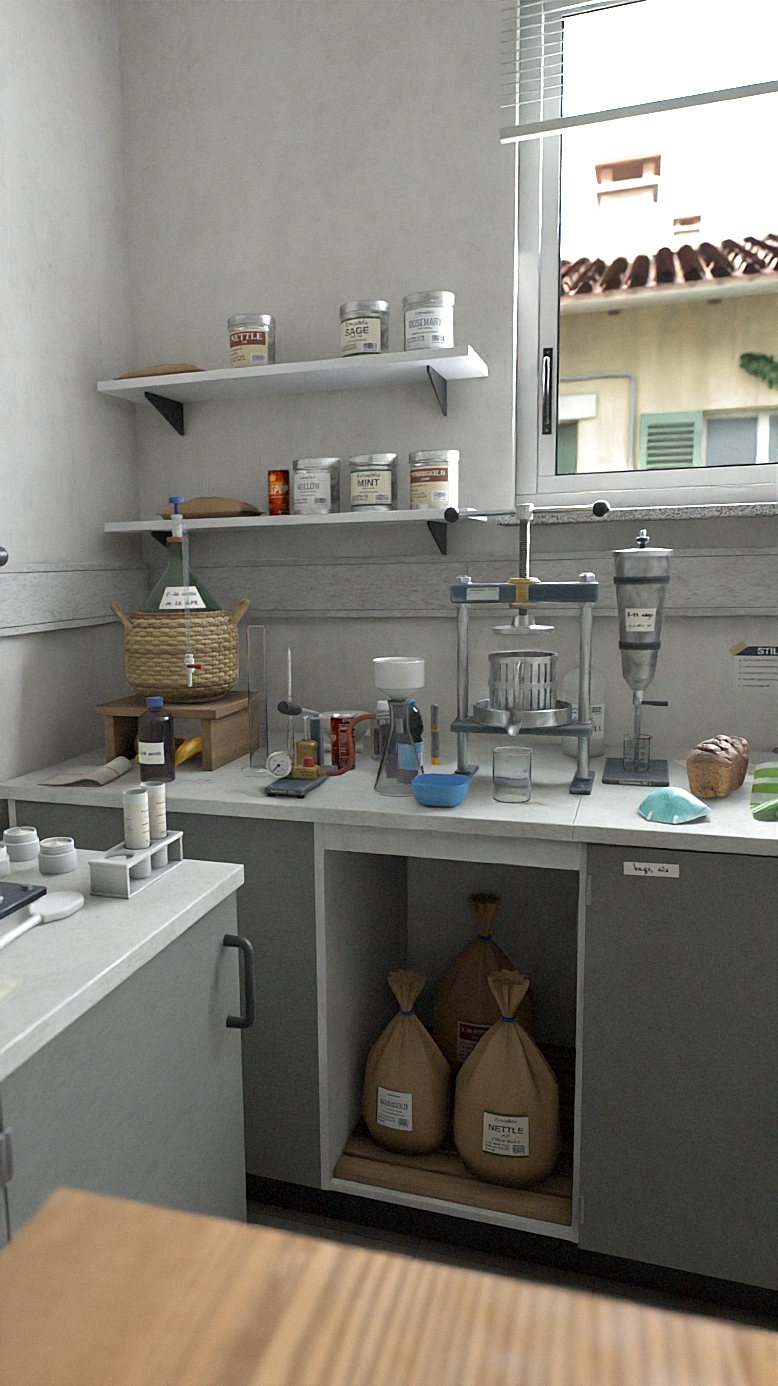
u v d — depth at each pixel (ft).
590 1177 5.590
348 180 7.638
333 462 7.460
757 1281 5.342
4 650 6.891
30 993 3.363
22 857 4.864
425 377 7.458
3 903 4.161
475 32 7.169
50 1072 3.278
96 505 7.988
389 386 7.754
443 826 5.564
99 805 6.358
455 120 7.302
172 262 8.240
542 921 7.803
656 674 7.362
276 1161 6.388
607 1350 1.461
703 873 5.138
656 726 7.415
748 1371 1.417
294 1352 1.472
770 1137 5.210
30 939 3.853
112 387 7.663
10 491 6.909
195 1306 1.568
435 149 7.381
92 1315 1.555
